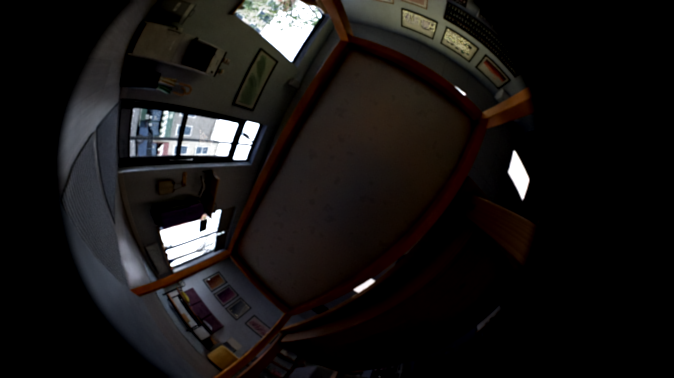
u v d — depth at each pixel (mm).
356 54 301
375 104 302
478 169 1227
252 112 2339
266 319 2889
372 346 277
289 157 430
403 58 221
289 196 440
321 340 404
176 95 1156
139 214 1278
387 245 308
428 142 248
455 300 148
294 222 439
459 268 172
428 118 240
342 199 363
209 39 1001
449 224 208
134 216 1191
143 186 1252
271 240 495
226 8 800
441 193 229
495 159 941
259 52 1633
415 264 249
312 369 388
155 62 680
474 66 723
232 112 2016
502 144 770
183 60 764
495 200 943
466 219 168
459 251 143
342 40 286
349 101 332
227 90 1709
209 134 2042
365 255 337
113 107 415
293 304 484
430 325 171
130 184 1040
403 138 279
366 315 259
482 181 1175
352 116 333
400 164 288
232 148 2609
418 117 253
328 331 312
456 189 196
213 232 3472
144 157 1216
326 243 392
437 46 1147
